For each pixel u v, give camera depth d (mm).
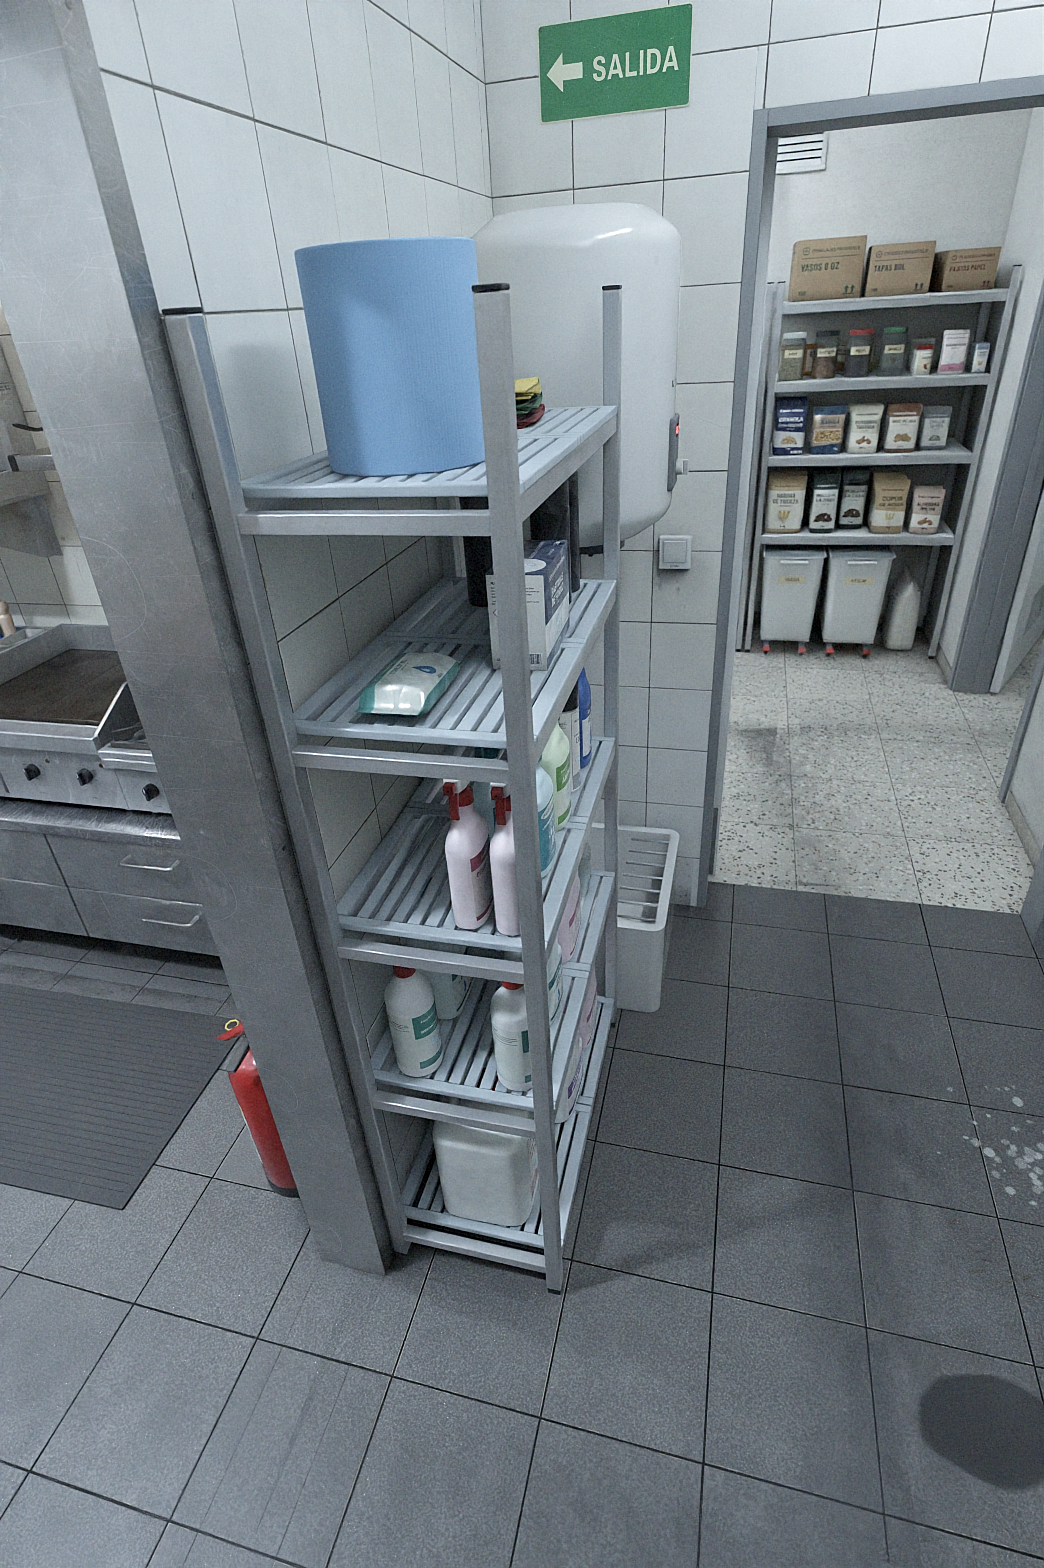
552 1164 1463
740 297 1828
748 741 3728
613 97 1704
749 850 3004
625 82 1686
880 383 3813
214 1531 1400
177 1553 1378
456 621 1474
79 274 812
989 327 3951
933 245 3546
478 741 1070
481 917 1280
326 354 929
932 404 4220
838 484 4145
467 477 935
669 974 2482
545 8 1660
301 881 1260
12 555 2715
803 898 2751
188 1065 2277
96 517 954
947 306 3995
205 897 1257
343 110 1191
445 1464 1462
